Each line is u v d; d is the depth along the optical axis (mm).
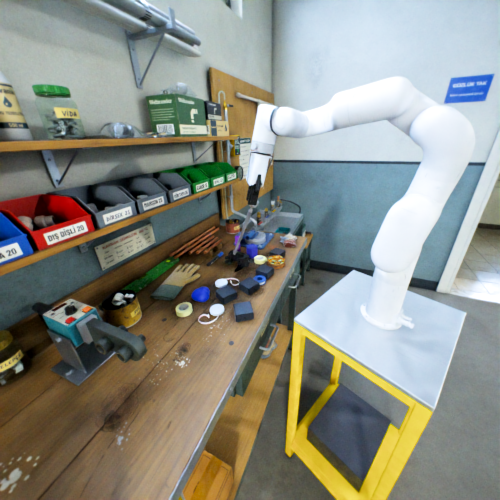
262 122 687
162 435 470
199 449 462
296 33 1889
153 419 498
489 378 1464
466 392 1389
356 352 636
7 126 498
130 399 537
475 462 1096
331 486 938
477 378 1466
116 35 791
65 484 407
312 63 1927
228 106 1327
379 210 2181
